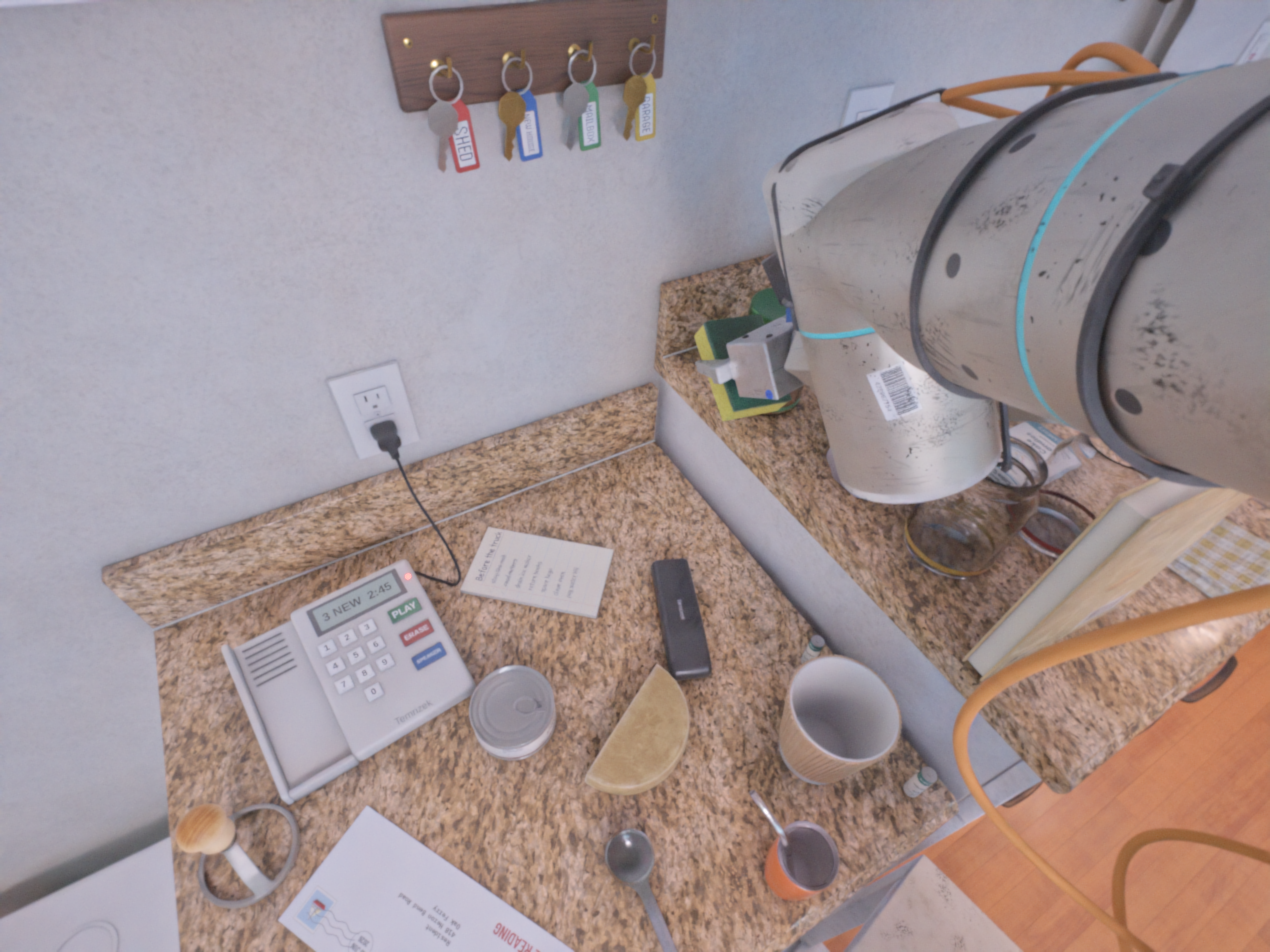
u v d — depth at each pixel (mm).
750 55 637
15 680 695
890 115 305
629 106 572
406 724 634
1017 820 1319
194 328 547
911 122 277
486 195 597
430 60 488
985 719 553
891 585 609
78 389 533
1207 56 918
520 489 875
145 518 644
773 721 671
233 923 537
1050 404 192
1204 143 137
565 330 755
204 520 680
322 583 766
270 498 704
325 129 497
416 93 498
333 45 465
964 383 242
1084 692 542
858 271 272
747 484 788
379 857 572
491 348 718
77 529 615
